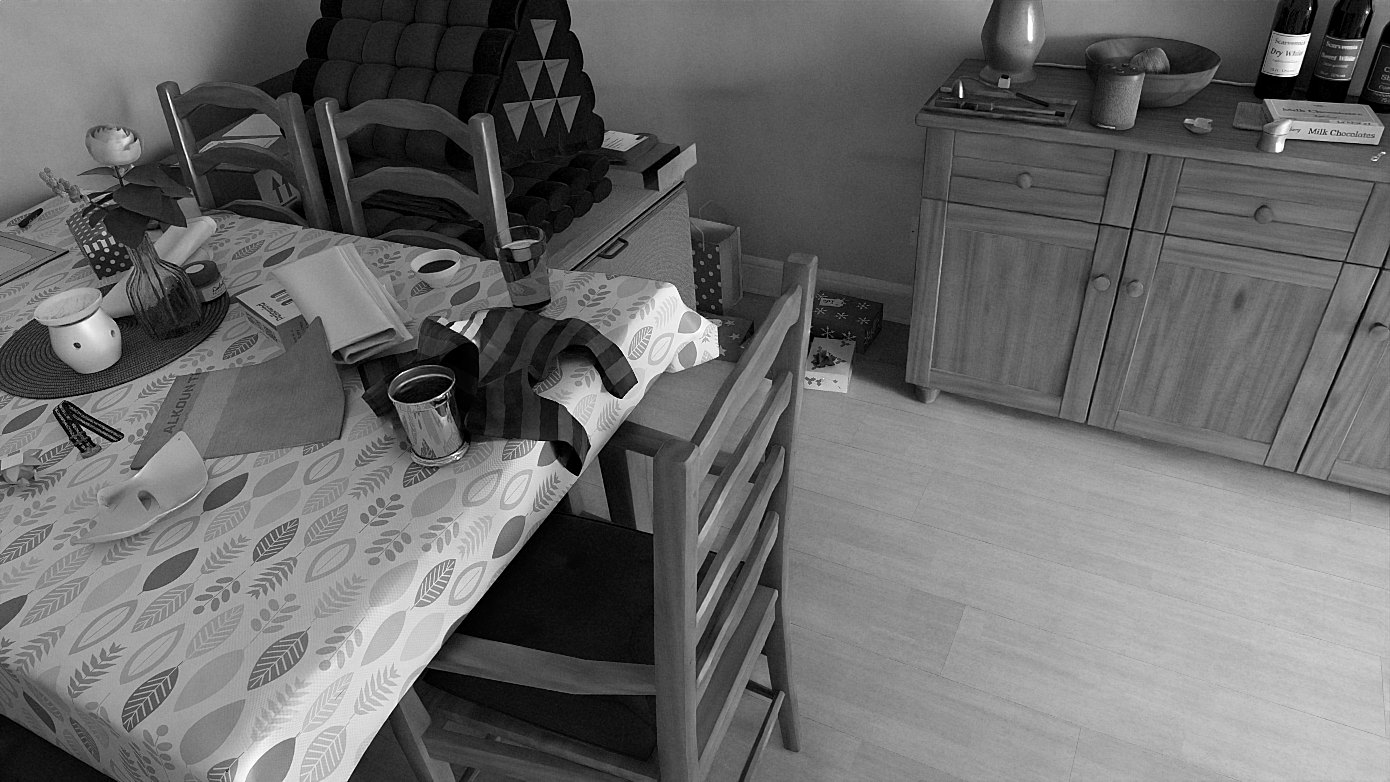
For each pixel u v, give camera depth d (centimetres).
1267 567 188.5
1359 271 170.3
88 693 89.1
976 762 158.8
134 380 135.3
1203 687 167.0
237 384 131.6
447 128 156.5
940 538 202.4
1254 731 159.0
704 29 252.8
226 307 150.4
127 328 147.2
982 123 187.6
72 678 90.6
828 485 218.9
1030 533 201.5
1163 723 161.8
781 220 276.4
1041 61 215.7
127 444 122.4
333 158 170.1
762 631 133.4
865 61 236.3
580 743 118.7
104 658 92.3
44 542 107.6
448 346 113.3
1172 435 208.6
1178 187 178.3
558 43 194.2
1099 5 203.0
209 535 106.7
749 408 245.4
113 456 120.4
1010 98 196.6
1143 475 213.6
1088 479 213.9
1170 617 180.3
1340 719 159.3
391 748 169.4
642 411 247.7
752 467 98.6
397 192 200.8
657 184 230.8
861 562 198.5
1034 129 183.3
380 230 199.1
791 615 188.2
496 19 182.0
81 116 204.1
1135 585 187.5
